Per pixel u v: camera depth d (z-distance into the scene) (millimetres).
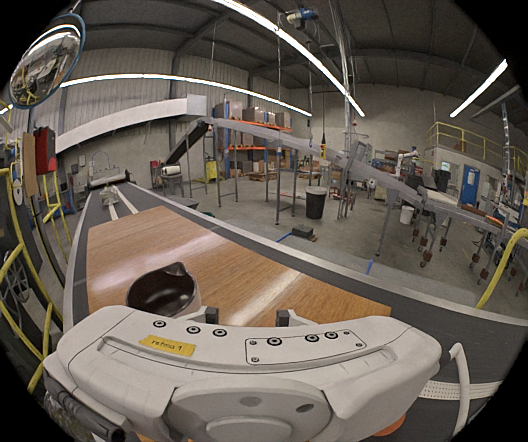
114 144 5006
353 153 2001
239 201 4640
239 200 4730
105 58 3018
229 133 7769
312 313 348
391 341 65
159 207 1065
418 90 6215
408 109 7268
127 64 3960
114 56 3280
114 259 496
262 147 9594
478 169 3534
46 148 528
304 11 1333
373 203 4667
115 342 53
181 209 1021
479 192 3761
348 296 386
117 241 619
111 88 3980
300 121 12572
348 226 3133
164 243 629
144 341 60
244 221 1097
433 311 272
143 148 6043
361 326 89
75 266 410
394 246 2365
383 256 2139
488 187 2054
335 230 2979
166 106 5097
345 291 403
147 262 505
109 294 343
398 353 53
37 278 465
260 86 9870
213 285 435
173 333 75
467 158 3892
